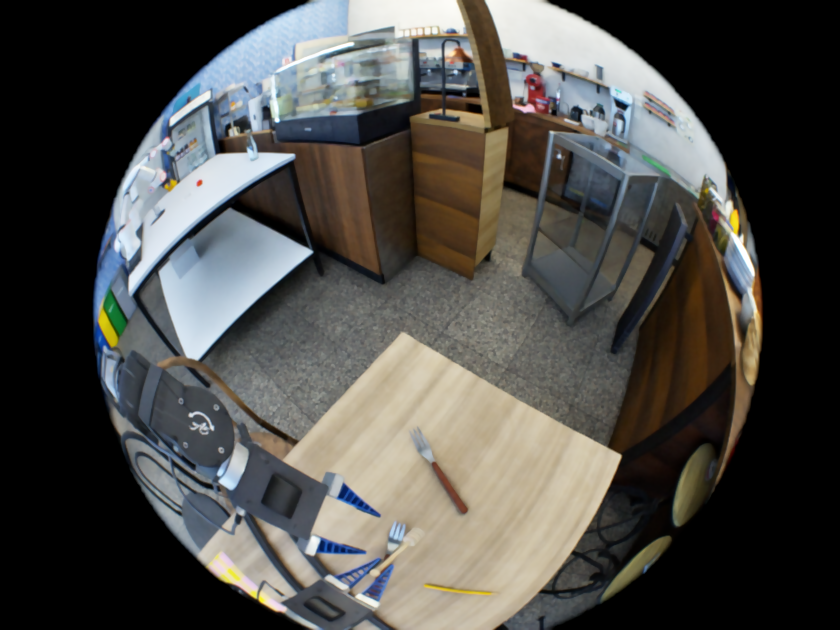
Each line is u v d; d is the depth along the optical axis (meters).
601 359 1.487
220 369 1.481
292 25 1.530
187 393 0.142
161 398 0.120
